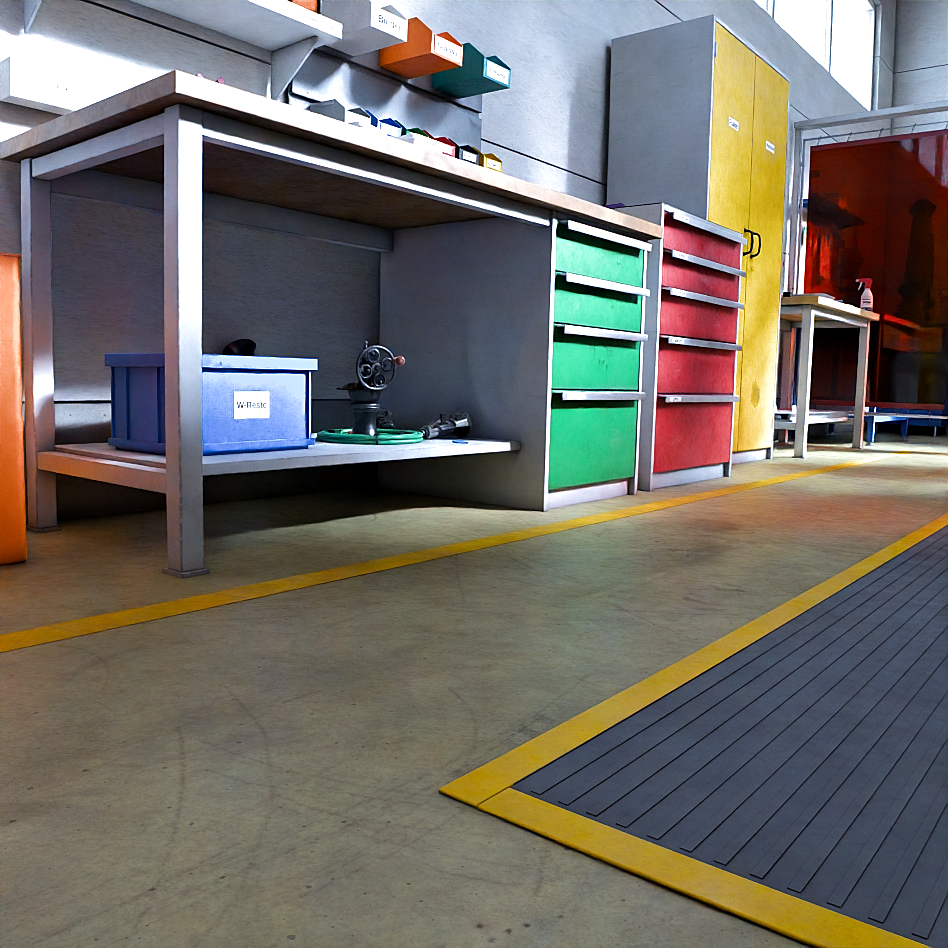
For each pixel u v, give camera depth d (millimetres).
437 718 961
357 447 2171
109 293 2185
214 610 1373
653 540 2083
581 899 626
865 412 5600
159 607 1376
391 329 2830
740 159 3865
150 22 2205
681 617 1401
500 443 2452
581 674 1118
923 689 1071
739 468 3932
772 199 4201
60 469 1888
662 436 3058
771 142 4136
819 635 1302
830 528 2317
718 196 3714
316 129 1682
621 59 3831
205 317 2412
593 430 2670
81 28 2058
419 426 2780
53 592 1450
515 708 996
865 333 5362
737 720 964
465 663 1151
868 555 1952
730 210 3823
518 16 3376
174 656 1144
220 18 2241
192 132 1522
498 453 2582
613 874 659
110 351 2202
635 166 3828
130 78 2170
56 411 2106
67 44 2036
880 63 7319
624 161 3861
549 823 727
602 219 2529
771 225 4217
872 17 7240
